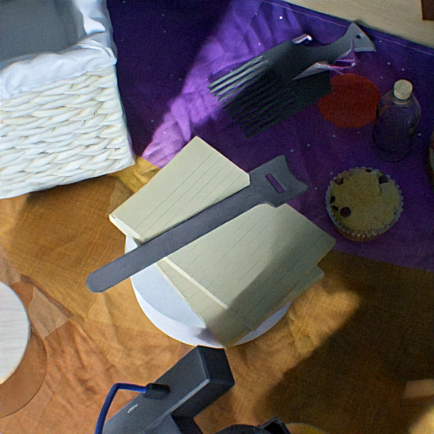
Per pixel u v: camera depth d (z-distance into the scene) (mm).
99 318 897
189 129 981
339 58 1006
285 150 966
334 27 1028
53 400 864
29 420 857
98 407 860
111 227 937
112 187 956
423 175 947
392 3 1040
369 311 889
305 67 1001
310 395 857
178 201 853
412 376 860
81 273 918
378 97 988
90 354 882
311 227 837
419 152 958
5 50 1017
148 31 1036
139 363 877
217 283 818
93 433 850
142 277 858
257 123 976
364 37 1014
